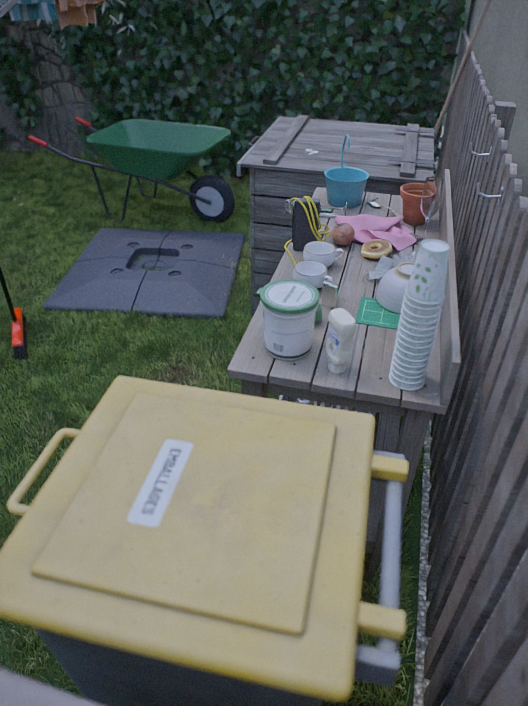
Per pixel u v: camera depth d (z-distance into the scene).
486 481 1.111
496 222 1.447
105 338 2.701
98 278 3.049
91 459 0.904
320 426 0.954
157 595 0.705
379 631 0.700
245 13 3.882
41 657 1.508
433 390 1.203
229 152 4.531
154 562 0.742
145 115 4.537
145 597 0.704
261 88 4.035
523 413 0.972
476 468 1.233
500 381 1.131
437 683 1.239
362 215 1.831
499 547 0.939
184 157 3.333
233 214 3.891
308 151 2.512
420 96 3.951
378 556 1.588
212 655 0.657
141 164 3.497
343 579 0.737
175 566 0.738
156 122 3.858
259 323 1.408
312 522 0.796
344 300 1.500
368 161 2.406
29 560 0.755
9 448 2.136
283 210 2.474
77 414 2.290
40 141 3.633
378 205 2.029
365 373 1.249
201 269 3.154
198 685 0.777
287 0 3.740
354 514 0.822
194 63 4.260
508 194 1.342
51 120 4.834
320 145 2.587
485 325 1.387
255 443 0.921
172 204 4.104
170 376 2.496
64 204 4.089
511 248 1.253
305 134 2.731
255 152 2.495
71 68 4.434
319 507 0.818
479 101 2.187
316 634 0.678
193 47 4.105
